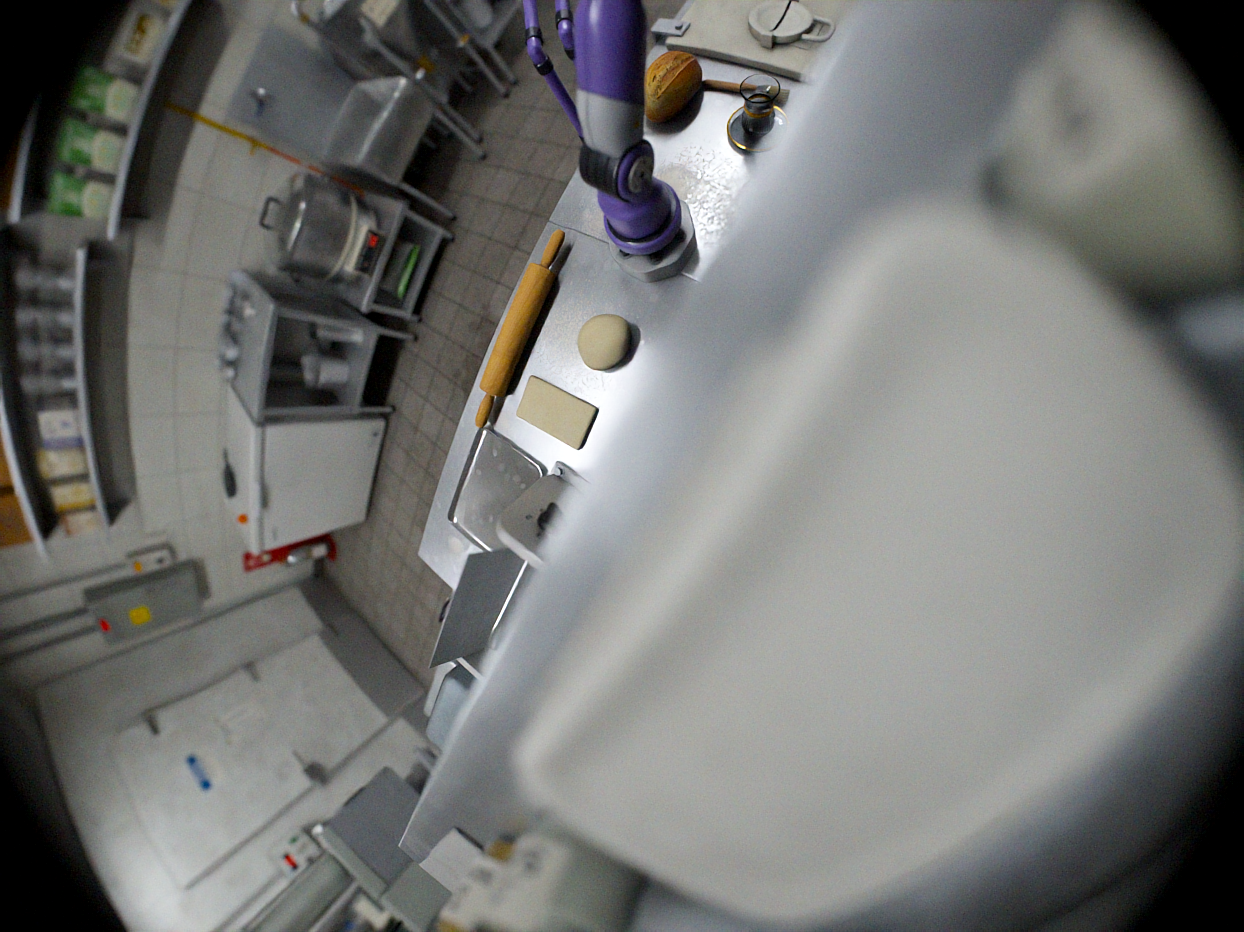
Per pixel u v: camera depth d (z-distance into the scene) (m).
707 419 0.096
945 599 0.057
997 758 0.053
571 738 0.091
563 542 0.117
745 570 0.071
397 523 2.097
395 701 2.101
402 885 0.555
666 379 0.098
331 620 2.373
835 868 0.072
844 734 0.067
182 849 0.597
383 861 0.586
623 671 0.080
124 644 1.063
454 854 0.218
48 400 0.501
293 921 0.349
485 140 1.486
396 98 0.939
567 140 1.346
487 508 0.707
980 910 0.052
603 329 0.519
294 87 0.815
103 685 0.832
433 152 1.612
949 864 0.078
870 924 0.082
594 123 0.250
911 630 0.060
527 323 0.575
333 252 1.157
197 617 1.581
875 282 0.051
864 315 0.053
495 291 1.589
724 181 0.465
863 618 0.063
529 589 0.126
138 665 1.079
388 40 0.809
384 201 1.284
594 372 0.587
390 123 0.996
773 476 0.062
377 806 0.710
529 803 0.157
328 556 2.518
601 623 0.084
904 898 0.081
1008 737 0.052
